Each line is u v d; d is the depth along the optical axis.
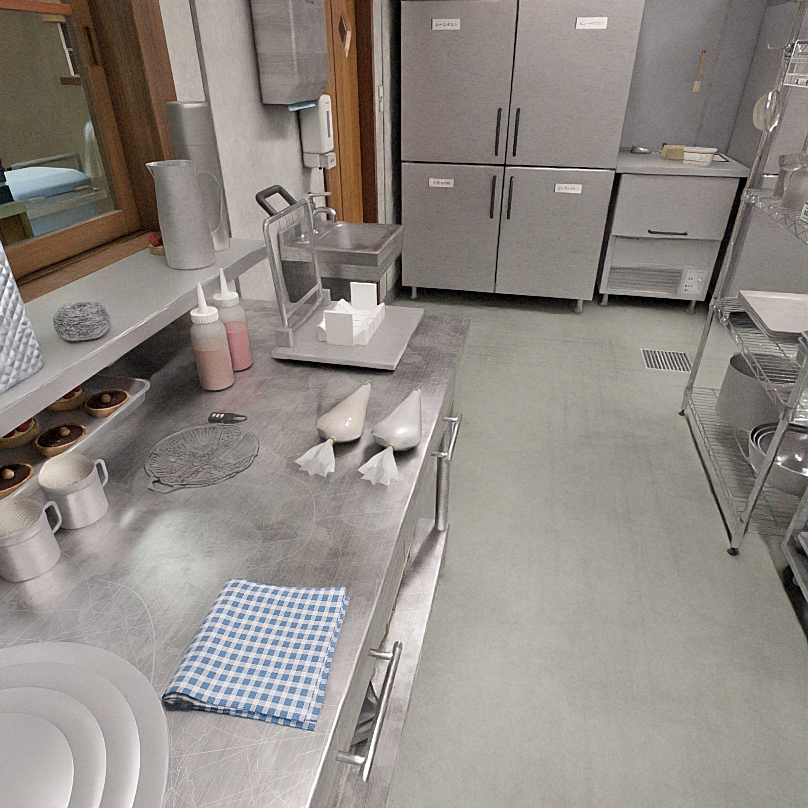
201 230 1.169
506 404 2.666
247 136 1.719
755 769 1.301
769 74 3.076
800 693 1.457
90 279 1.135
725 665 1.522
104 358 0.882
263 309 1.410
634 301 3.813
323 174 2.348
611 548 1.883
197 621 0.628
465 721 1.389
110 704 0.450
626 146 3.740
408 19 2.962
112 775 0.406
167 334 1.280
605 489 2.141
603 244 3.720
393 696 1.234
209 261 1.205
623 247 3.489
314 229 2.153
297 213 2.140
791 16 2.878
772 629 1.619
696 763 1.310
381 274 2.036
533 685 1.470
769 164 2.948
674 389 2.795
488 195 3.313
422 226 3.484
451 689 1.459
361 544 0.728
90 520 0.755
